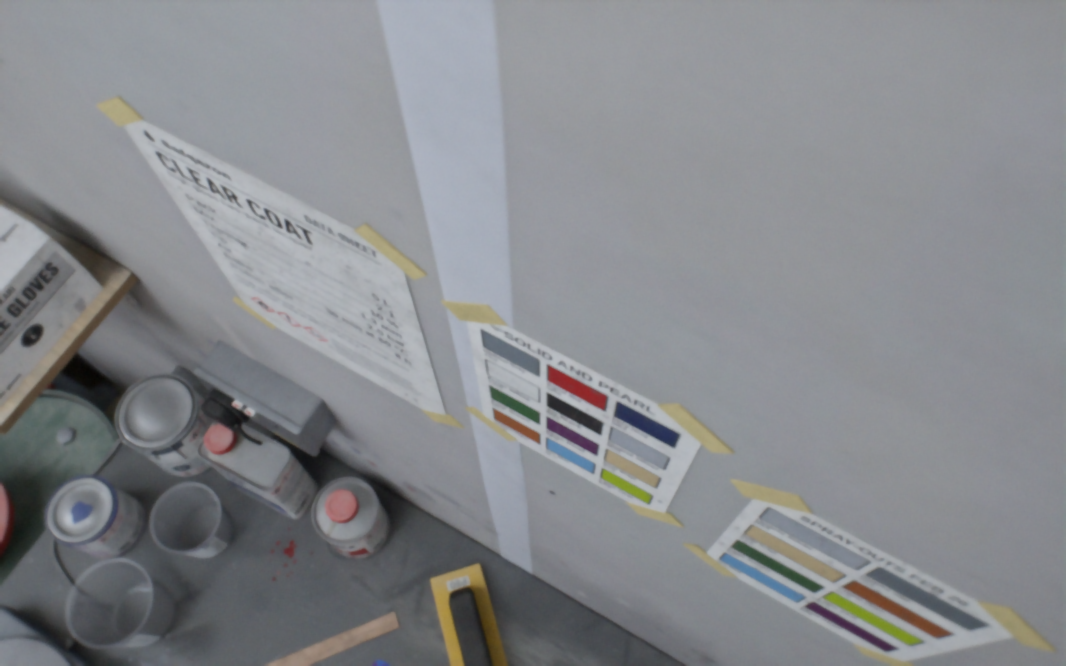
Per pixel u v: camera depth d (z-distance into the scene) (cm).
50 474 161.5
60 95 58.2
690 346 40.1
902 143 23.7
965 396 31.9
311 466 129.0
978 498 37.6
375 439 100.7
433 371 65.1
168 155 56.3
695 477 54.3
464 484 94.9
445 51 31.2
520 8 27.3
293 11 34.4
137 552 124.0
